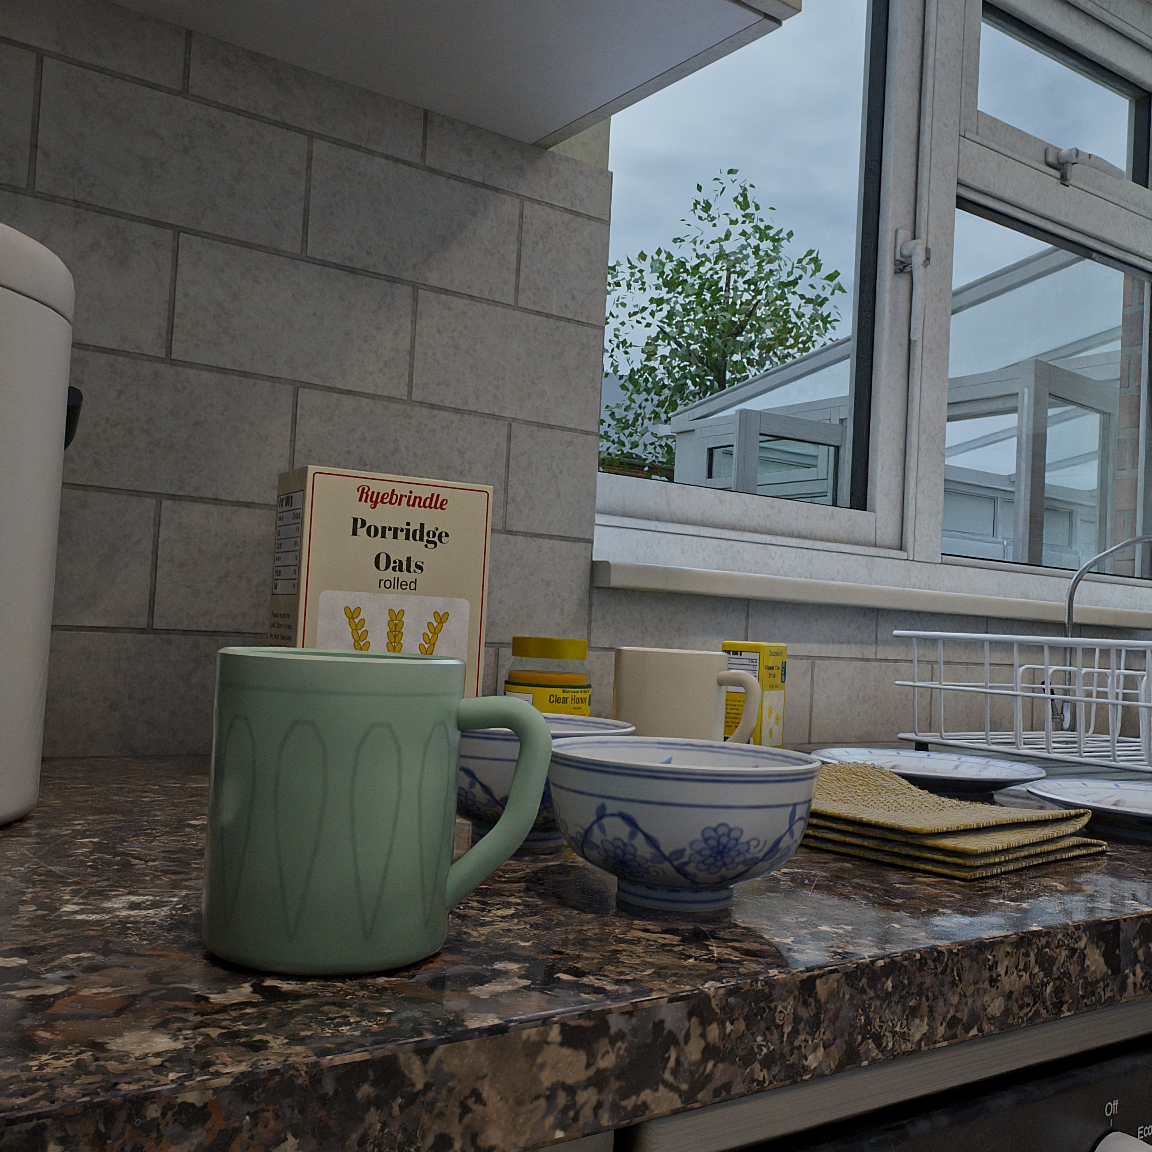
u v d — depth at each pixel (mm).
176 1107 279
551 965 389
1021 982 470
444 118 1025
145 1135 275
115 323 866
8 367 552
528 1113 336
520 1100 334
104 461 861
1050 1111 501
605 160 1135
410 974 371
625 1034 356
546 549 1084
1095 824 758
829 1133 438
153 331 882
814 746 1200
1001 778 838
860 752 989
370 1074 308
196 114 901
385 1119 310
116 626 865
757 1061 387
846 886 539
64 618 845
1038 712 1521
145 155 879
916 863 584
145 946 387
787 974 397
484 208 1048
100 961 369
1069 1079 512
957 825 597
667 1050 365
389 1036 316
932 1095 468
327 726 360
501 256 1057
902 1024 429
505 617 1058
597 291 1119
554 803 488
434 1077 319
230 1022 320
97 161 860
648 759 552
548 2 831
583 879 524
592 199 1116
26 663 575
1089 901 537
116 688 865
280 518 858
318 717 360
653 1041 362
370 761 363
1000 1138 481
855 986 415
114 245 866
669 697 822
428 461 1014
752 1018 386
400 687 368
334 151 966
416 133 1009
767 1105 415
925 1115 461
